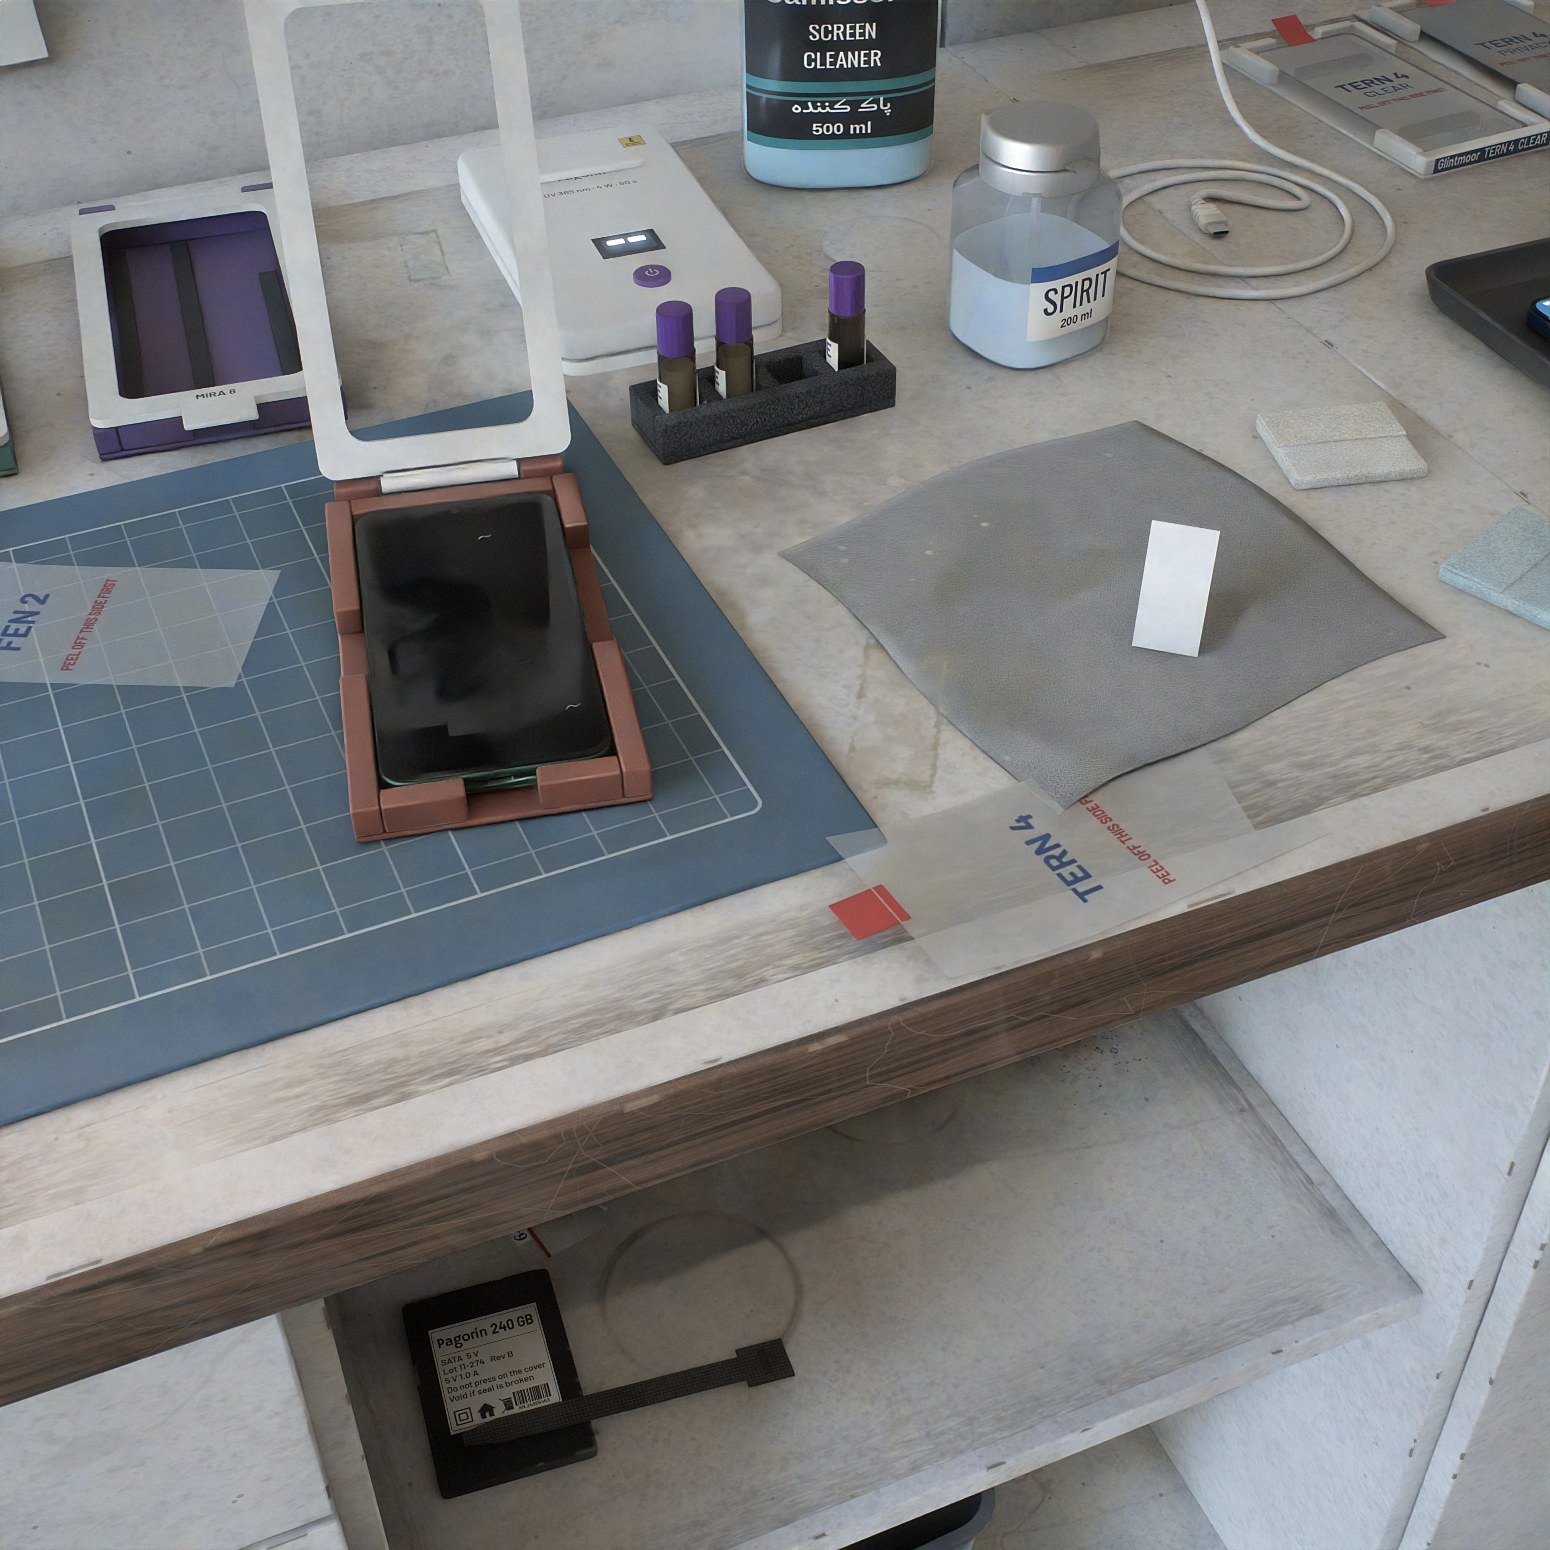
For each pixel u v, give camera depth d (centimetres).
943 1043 58.2
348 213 95.5
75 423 81.6
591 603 70.7
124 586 72.6
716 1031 56.6
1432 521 74.9
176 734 66.3
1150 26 111.3
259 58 69.1
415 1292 96.8
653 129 97.0
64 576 73.1
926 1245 98.4
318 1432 65.2
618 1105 54.6
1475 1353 95.7
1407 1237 96.1
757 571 73.2
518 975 58.3
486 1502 88.6
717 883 60.6
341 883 60.9
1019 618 70.7
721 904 60.4
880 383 80.5
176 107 96.9
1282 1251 97.9
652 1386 92.1
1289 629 70.0
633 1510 88.2
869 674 68.6
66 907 60.3
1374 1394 103.1
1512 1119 85.8
